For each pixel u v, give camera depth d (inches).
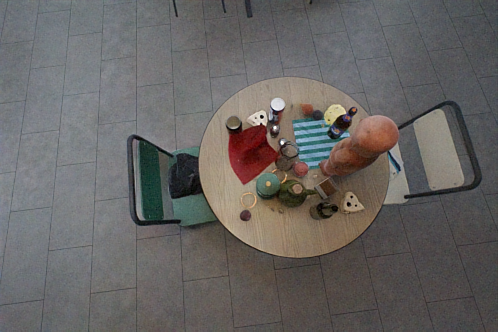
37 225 68.23
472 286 61.38
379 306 60.69
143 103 77.85
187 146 73.50
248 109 43.89
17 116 77.72
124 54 83.16
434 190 43.18
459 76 77.63
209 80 79.54
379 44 81.67
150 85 79.59
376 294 61.43
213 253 65.05
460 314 59.78
